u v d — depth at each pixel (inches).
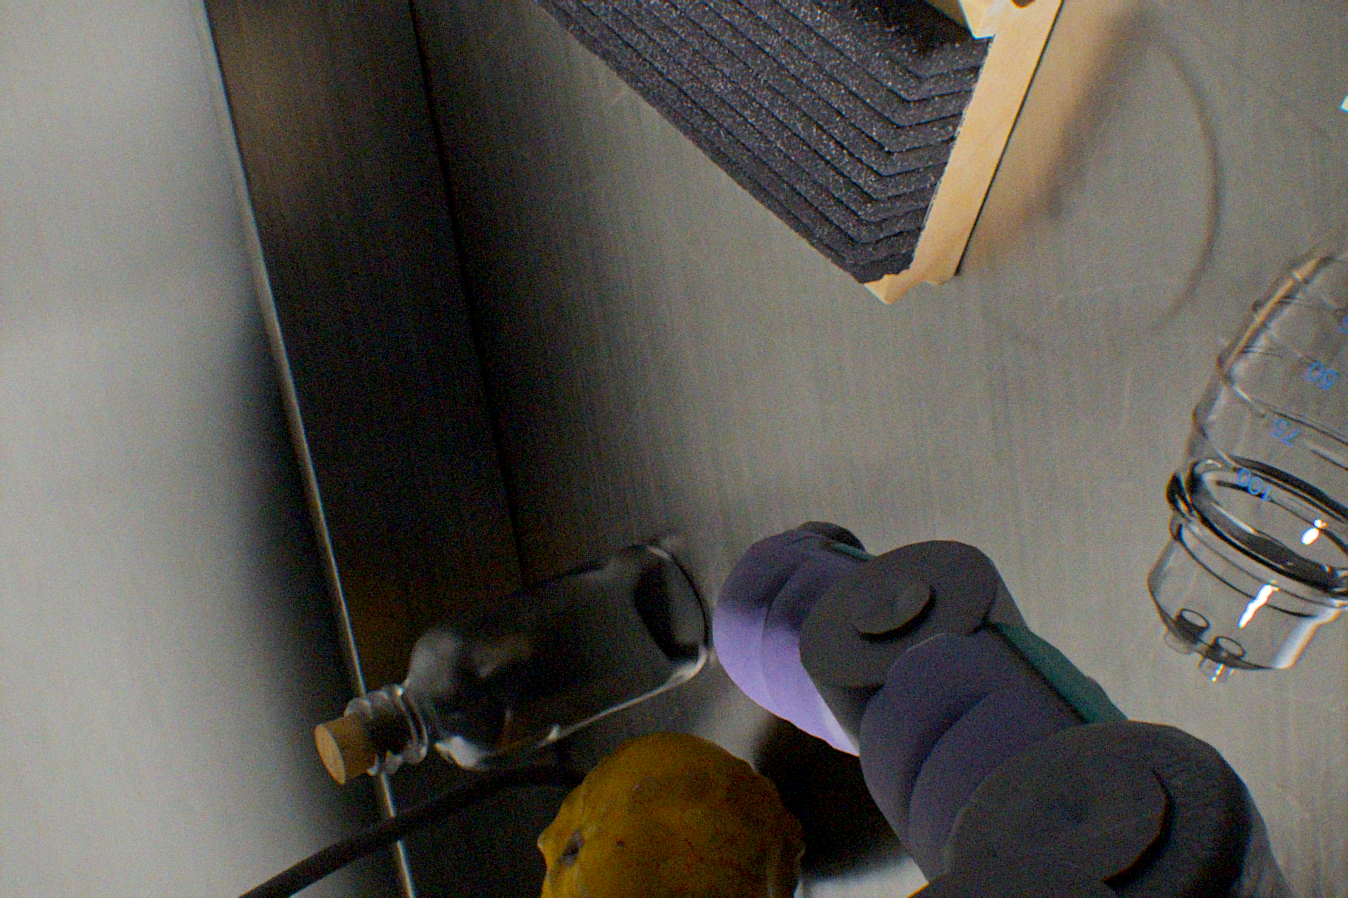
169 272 16.78
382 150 17.17
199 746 17.78
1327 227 9.05
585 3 12.35
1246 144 9.32
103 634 16.94
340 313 17.16
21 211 15.81
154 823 17.60
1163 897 2.38
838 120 10.37
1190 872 2.39
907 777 3.03
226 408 17.38
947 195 10.81
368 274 17.29
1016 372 11.40
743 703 15.86
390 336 17.56
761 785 14.69
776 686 3.67
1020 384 11.41
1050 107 10.43
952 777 2.88
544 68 15.36
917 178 10.41
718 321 14.24
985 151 10.73
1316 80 8.84
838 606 3.51
